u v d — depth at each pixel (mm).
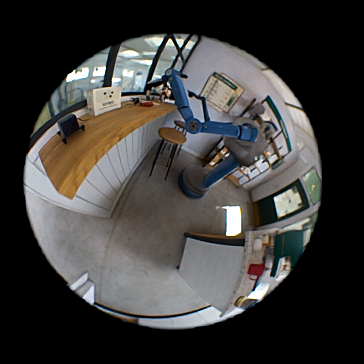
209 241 541
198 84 650
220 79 438
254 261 172
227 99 701
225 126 368
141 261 616
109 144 132
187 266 548
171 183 1325
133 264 557
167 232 927
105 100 122
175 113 1226
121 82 1468
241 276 121
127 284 337
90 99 76
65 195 50
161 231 910
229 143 576
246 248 228
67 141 64
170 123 1432
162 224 962
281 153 779
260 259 183
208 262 400
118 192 844
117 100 165
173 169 1489
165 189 1233
